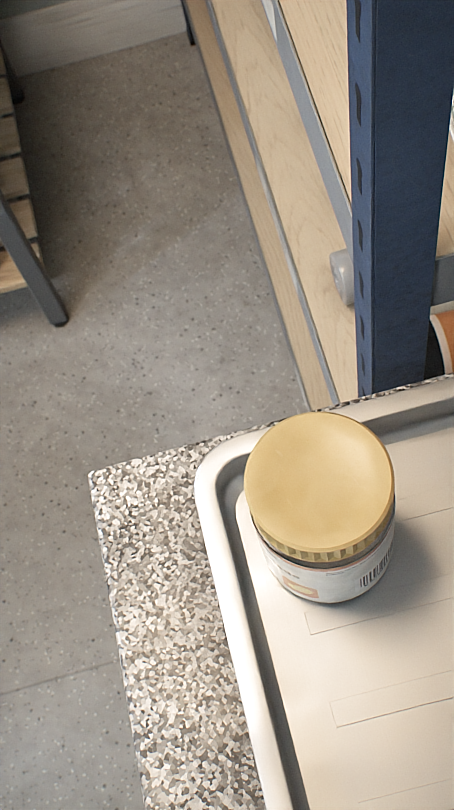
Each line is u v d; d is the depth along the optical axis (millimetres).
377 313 580
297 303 1481
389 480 447
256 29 1188
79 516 1538
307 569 464
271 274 1510
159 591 540
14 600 1493
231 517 546
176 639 527
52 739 1397
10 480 1581
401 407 535
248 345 1633
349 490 448
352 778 482
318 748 490
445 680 495
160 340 1659
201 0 1780
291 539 441
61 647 1452
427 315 596
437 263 552
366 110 437
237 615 497
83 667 1435
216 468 533
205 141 1835
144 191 1803
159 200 1789
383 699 495
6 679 1443
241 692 480
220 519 520
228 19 1201
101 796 1357
